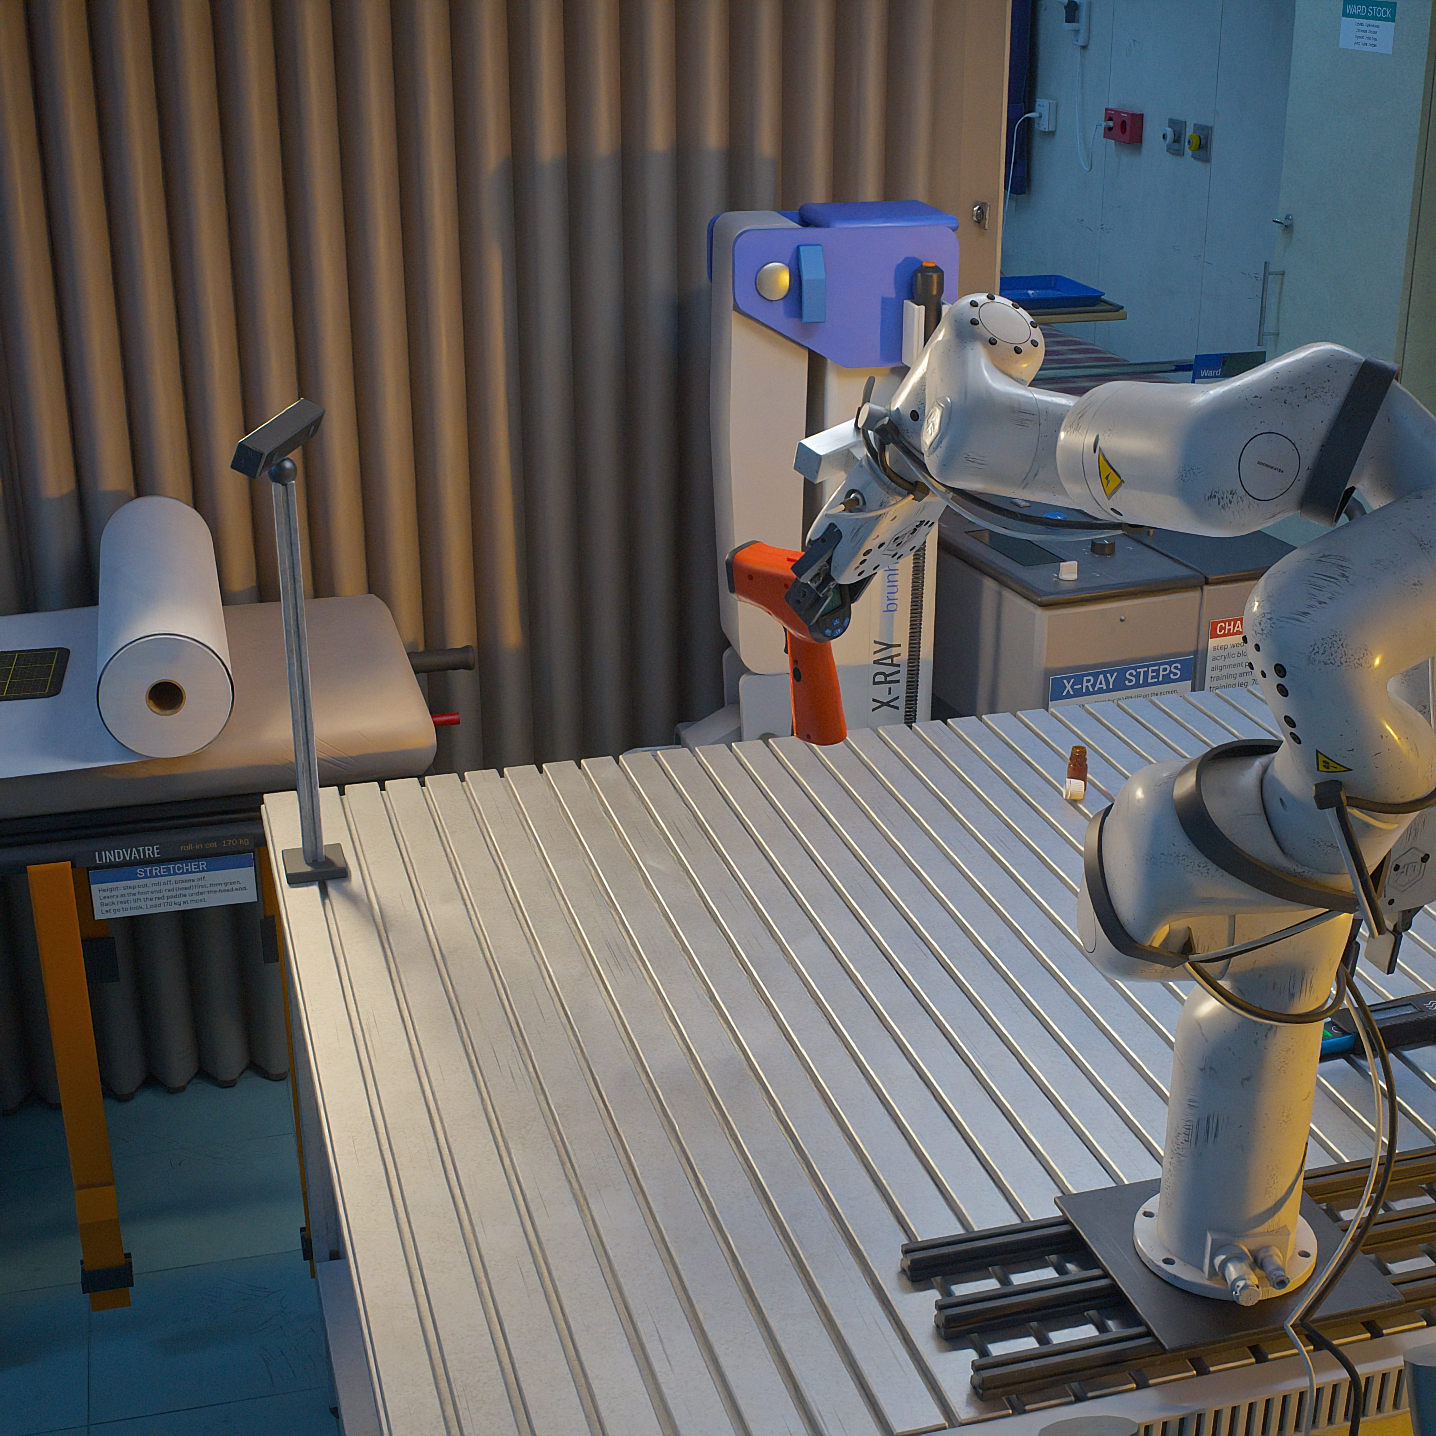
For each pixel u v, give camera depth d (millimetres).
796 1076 1697
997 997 1818
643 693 3164
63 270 2724
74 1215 2880
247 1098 3166
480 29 2728
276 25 2699
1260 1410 1338
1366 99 3556
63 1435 2459
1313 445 1122
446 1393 1352
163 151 2723
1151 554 2823
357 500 2946
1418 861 1641
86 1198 2483
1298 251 3825
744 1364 1361
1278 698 1076
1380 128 3525
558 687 3097
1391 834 1154
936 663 2971
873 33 2867
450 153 2806
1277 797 1177
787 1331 1393
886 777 2273
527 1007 1804
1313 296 3792
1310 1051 1337
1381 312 3583
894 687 2820
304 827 2033
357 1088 1680
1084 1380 1344
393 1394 1333
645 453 3016
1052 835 2132
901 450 1449
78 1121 2449
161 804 2381
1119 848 1237
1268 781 1192
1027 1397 1329
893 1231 1498
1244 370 4303
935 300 2574
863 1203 1531
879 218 2570
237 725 2403
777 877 2042
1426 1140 1603
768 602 1652
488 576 3025
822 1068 1709
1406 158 3460
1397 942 1691
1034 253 6228
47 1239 2827
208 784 2369
